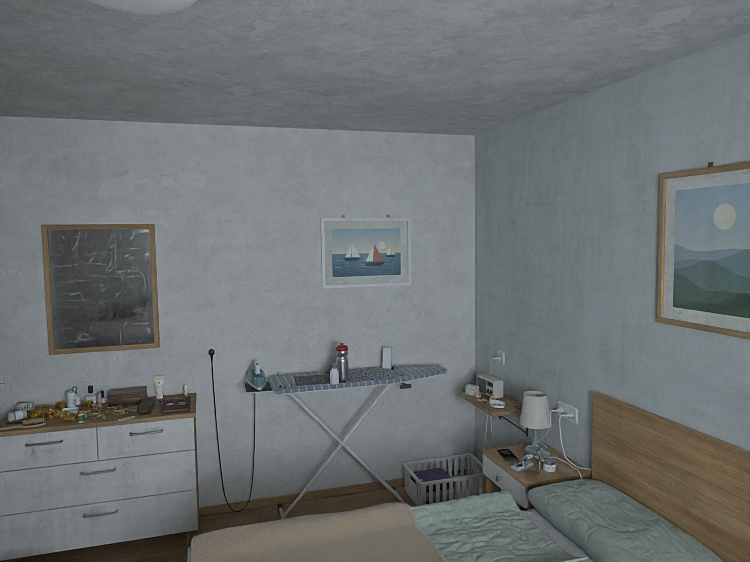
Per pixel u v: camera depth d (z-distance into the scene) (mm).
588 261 2892
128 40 2001
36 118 3244
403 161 3898
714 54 2144
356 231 3828
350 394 3905
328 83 2603
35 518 2994
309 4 1712
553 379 3224
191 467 3208
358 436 3944
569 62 2333
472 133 3953
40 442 2975
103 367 3439
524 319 3495
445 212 4015
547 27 1932
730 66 2081
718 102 2135
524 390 3525
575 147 2958
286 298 3731
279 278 3708
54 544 3030
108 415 3157
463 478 3721
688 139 2272
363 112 3228
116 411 3160
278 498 3798
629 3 1738
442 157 3979
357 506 3763
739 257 2065
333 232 3782
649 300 2504
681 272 2319
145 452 3131
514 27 1928
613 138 2684
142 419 3099
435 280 4029
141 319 3471
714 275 2169
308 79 2532
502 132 3666
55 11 1737
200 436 3633
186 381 3584
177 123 3463
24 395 3325
